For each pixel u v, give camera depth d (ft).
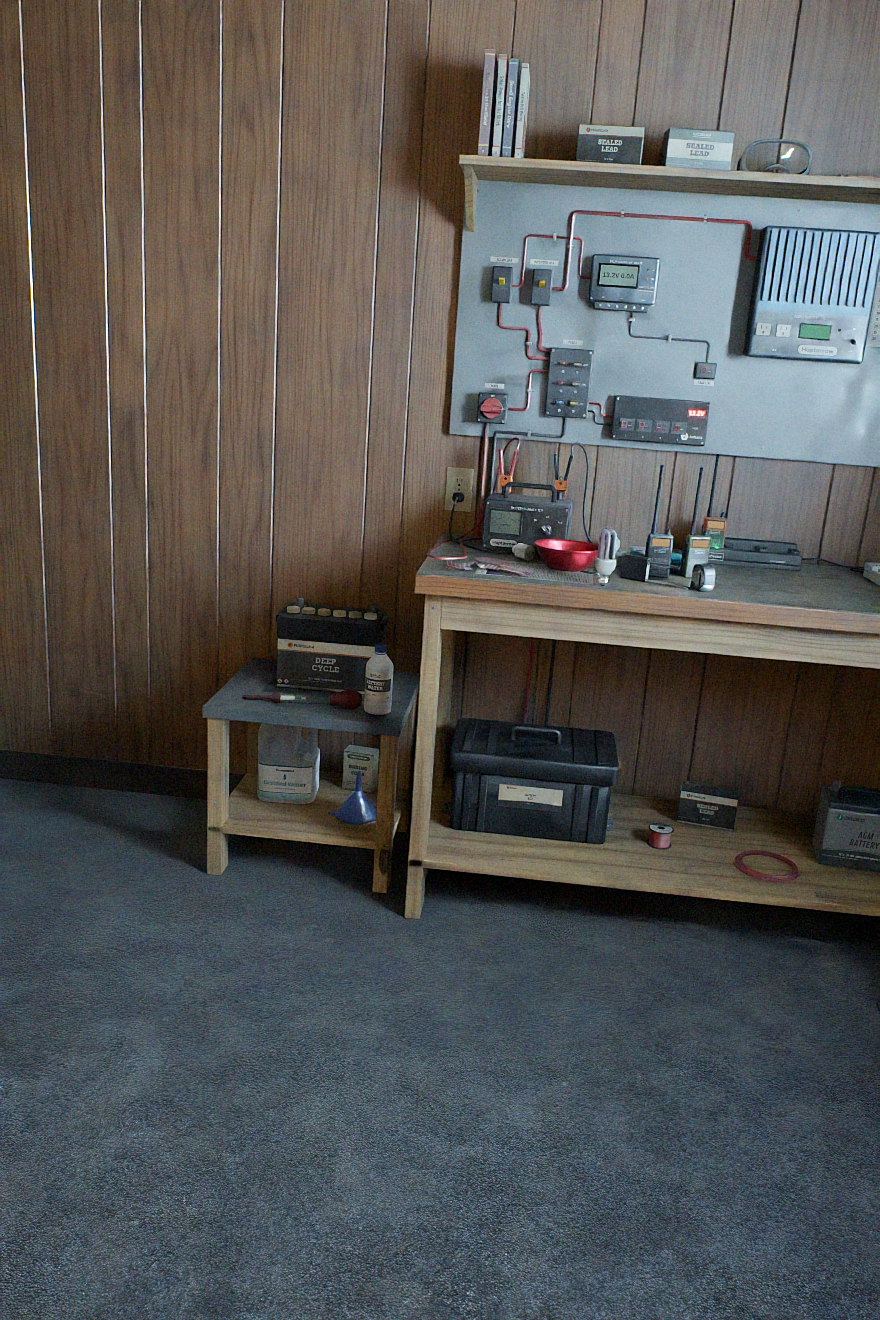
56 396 9.419
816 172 8.345
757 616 7.409
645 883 8.201
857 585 8.350
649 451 9.065
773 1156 6.163
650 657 9.575
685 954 8.238
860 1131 6.422
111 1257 5.173
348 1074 6.600
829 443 8.838
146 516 9.653
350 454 9.315
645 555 8.064
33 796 10.185
